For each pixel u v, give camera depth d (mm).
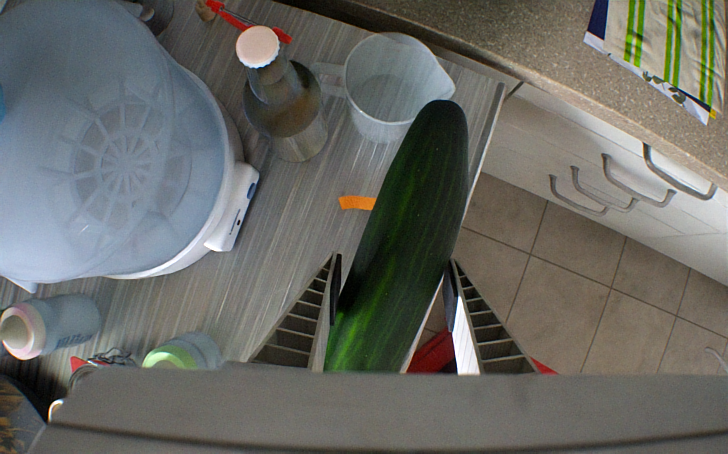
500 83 553
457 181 202
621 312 1440
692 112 555
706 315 1439
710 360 1432
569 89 557
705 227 897
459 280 204
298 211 549
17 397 532
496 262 1446
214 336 543
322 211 549
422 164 199
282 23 558
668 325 1438
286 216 549
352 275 210
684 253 1178
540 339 1436
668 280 1445
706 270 1234
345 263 547
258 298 545
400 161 205
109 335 542
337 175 551
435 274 207
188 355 456
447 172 200
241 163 488
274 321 544
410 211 197
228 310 544
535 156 994
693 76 554
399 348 211
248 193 502
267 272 546
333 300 198
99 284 544
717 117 557
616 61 557
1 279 544
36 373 539
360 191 550
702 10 560
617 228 1264
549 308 1440
